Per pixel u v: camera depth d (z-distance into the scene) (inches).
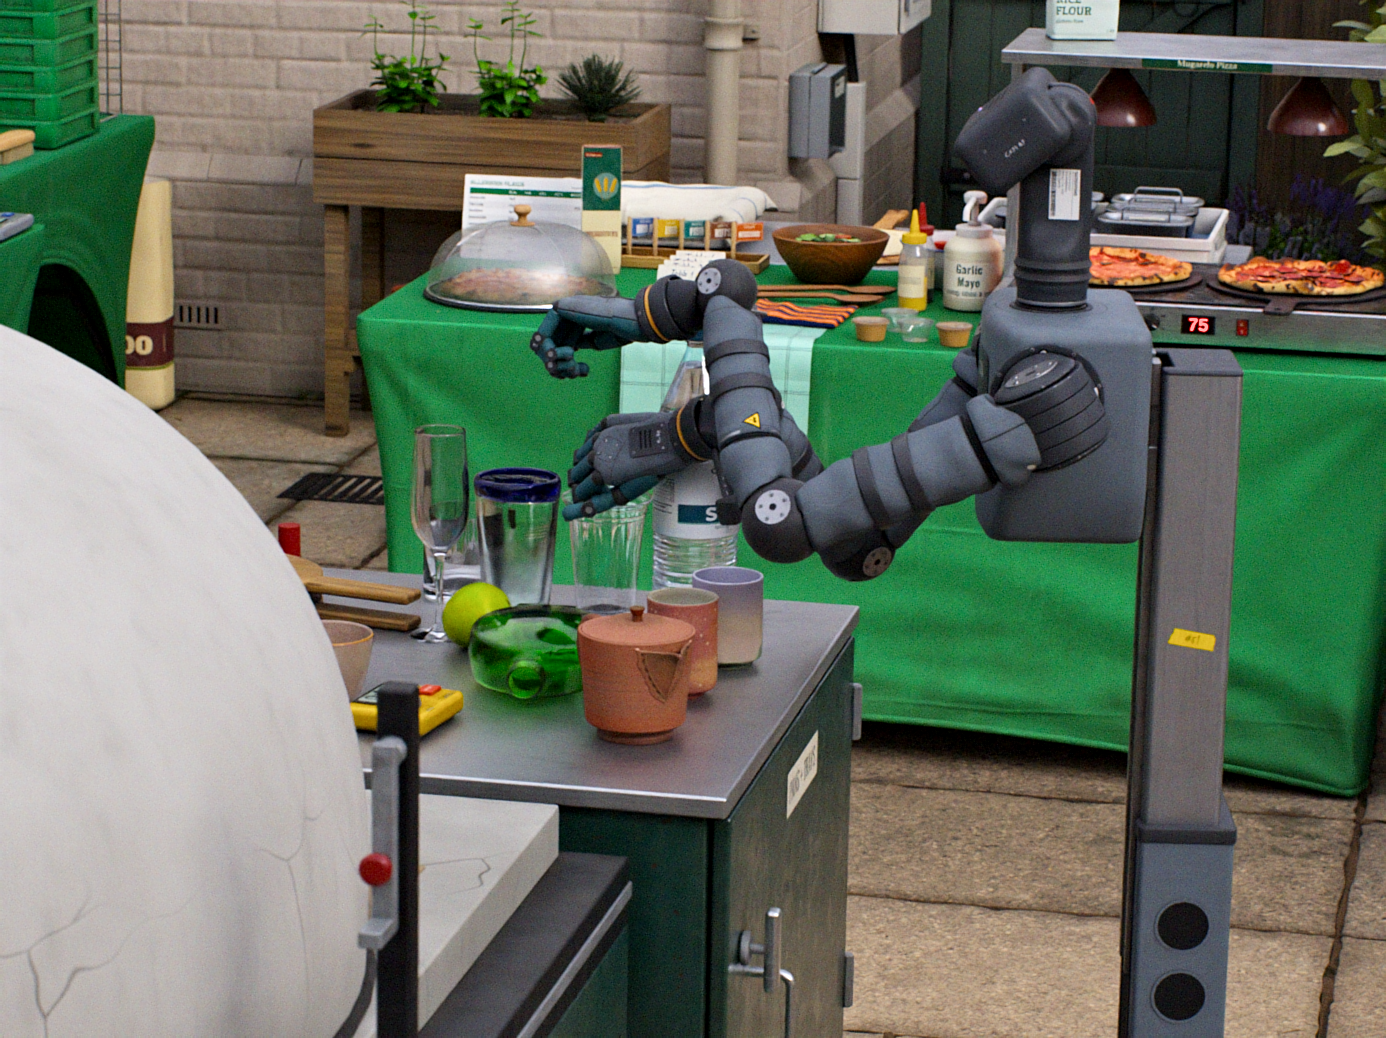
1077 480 154.24
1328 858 264.16
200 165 395.17
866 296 292.02
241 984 112.16
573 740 149.96
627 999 146.41
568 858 142.98
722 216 311.02
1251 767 276.93
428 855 136.90
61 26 355.41
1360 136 316.90
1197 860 159.68
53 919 106.01
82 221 361.16
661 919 145.43
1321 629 275.08
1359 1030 233.76
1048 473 154.16
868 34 427.83
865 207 421.43
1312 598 274.72
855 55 400.52
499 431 283.55
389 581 172.08
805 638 164.45
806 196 388.27
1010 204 284.41
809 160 398.37
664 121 378.82
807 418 277.45
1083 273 156.02
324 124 372.76
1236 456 156.30
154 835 109.04
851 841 265.80
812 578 281.16
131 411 122.19
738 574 160.98
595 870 141.75
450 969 129.27
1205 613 157.77
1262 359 274.79
